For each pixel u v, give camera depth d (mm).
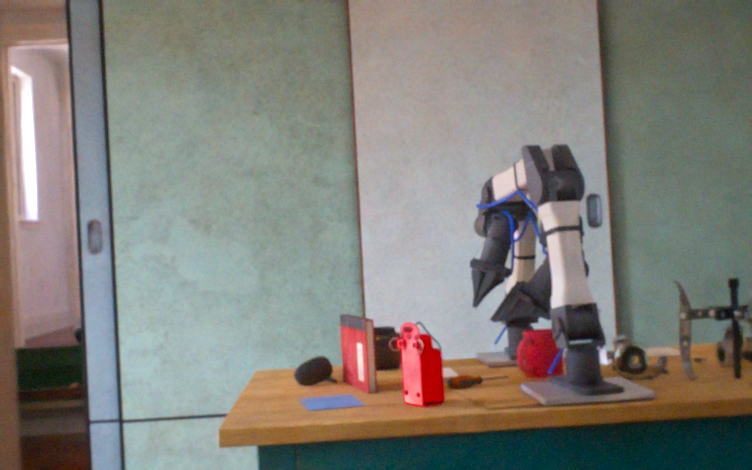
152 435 3836
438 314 3872
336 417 1686
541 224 1987
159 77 3869
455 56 3898
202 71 3878
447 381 1936
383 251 3866
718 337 3958
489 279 2034
